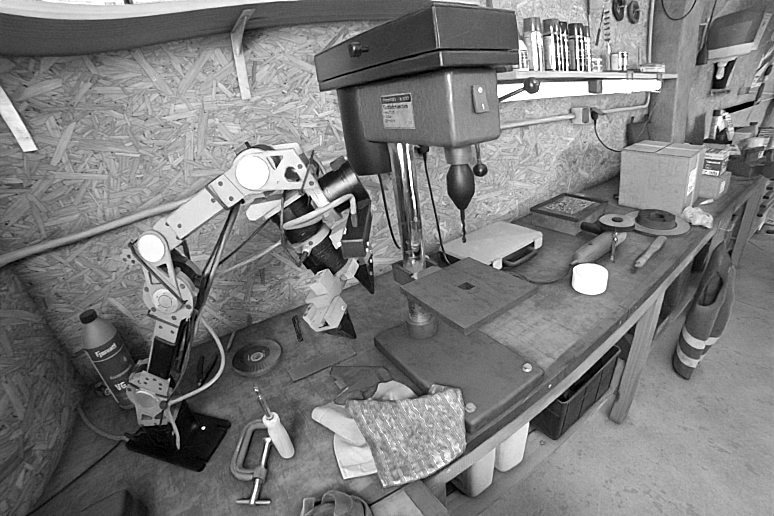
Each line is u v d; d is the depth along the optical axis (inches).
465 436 23.07
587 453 51.14
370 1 28.87
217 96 31.51
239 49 29.87
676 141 76.84
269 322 39.79
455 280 26.10
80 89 24.88
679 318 76.27
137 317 32.59
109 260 29.86
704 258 76.92
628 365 50.63
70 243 27.48
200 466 21.74
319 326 18.70
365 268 23.74
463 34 16.22
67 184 26.22
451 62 16.33
